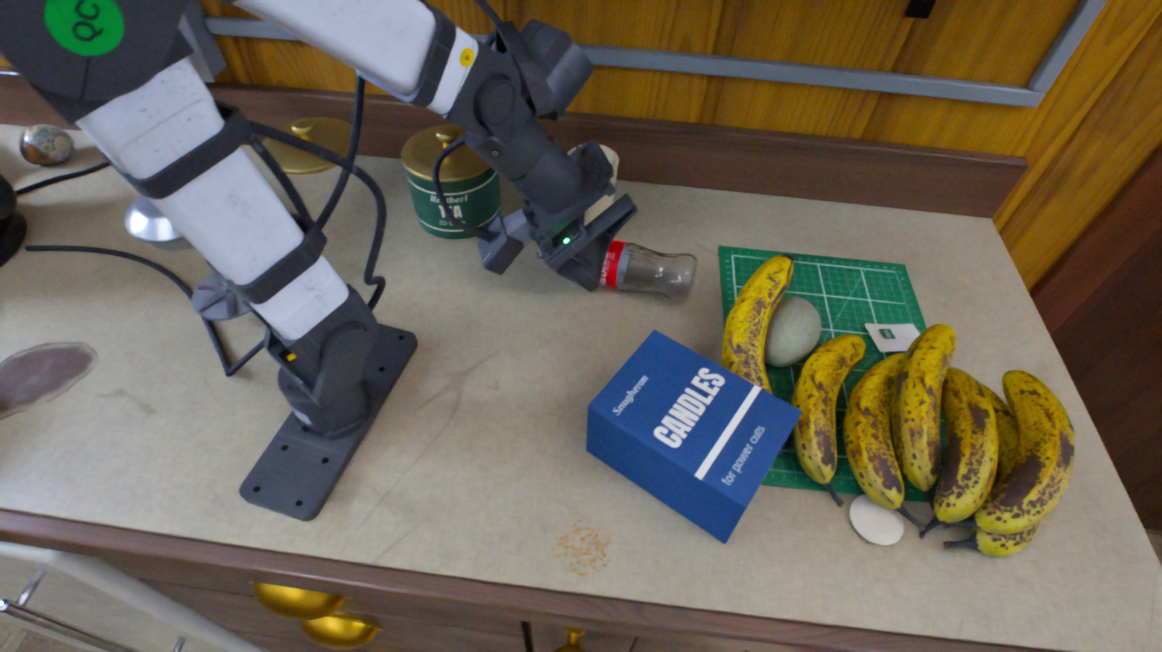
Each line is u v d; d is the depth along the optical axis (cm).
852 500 50.4
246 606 67.2
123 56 24.0
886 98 67.3
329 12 31.7
